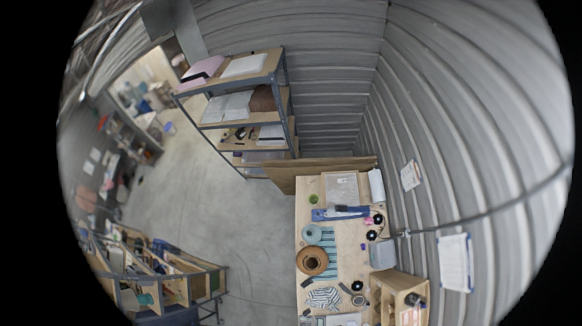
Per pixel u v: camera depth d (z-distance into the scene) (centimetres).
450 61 42.4
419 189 71.3
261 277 137.0
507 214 16.5
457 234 36.8
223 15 78.1
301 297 71.4
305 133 204.8
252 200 201.2
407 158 86.7
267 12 83.4
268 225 181.2
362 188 122.1
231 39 96.3
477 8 19.3
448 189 48.8
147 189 189.9
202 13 71.0
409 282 46.6
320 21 92.5
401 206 89.4
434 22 45.2
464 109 39.9
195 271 89.6
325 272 83.7
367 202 114.8
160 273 57.6
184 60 291.6
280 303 115.6
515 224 12.1
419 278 46.6
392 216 100.8
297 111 170.9
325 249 94.6
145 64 214.1
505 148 22.2
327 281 79.4
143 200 173.4
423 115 70.7
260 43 103.7
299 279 80.6
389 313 44.2
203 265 120.4
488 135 28.9
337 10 85.1
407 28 66.4
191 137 270.6
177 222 165.6
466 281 20.9
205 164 233.6
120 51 40.8
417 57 65.0
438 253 44.3
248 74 83.5
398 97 93.9
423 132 69.4
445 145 52.5
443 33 41.6
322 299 68.8
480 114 32.8
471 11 22.5
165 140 267.9
